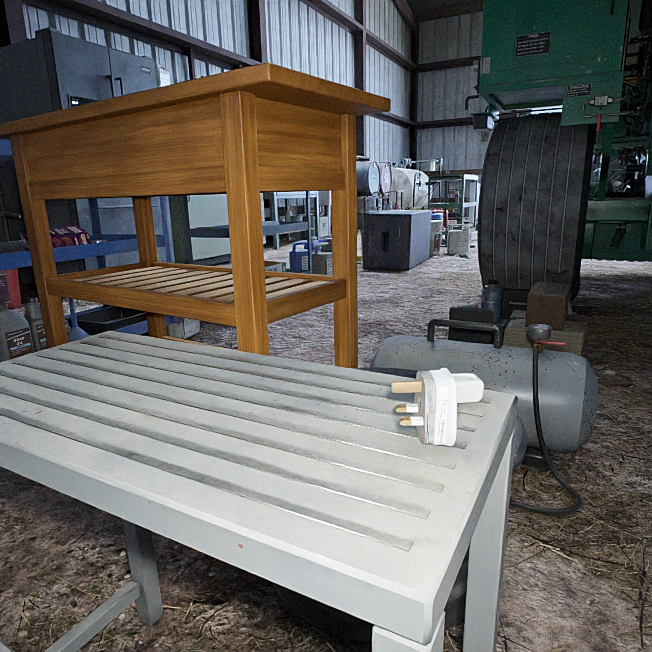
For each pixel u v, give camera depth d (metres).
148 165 1.115
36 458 0.372
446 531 0.272
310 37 8.324
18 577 0.927
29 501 1.165
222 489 0.316
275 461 0.349
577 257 2.608
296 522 0.283
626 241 3.468
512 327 2.029
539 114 2.770
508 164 2.613
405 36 12.393
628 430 1.424
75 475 0.350
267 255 5.902
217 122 0.970
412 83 13.040
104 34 4.880
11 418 0.429
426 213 4.842
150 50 5.367
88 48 3.431
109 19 4.802
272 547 0.269
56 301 1.527
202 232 2.877
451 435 0.347
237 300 1.036
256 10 6.777
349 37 9.612
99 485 0.338
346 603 0.252
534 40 2.297
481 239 2.746
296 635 0.790
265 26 6.839
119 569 0.943
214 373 0.527
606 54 2.187
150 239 1.778
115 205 3.767
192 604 0.857
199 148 1.014
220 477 0.331
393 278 4.072
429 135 13.183
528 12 2.280
